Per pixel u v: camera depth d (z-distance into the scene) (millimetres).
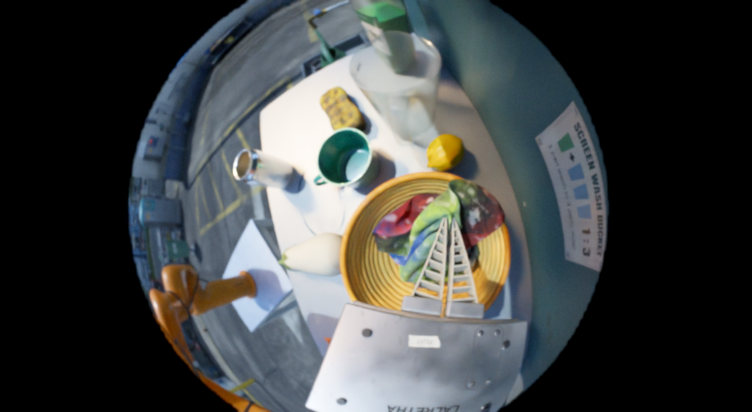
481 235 204
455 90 285
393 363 82
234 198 1822
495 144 257
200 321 2572
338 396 67
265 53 1966
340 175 339
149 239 2954
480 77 193
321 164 290
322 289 354
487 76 174
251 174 281
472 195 191
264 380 1768
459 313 104
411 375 75
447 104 291
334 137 285
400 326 99
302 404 1522
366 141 266
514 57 95
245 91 1971
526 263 237
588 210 71
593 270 51
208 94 2741
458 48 192
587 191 69
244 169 317
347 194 344
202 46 1803
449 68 273
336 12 1580
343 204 345
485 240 232
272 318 748
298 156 384
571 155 84
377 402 63
